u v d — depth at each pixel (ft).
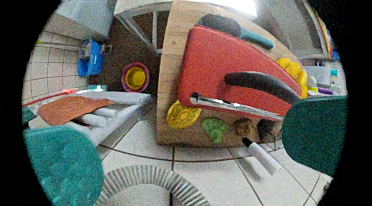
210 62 0.210
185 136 0.712
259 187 0.340
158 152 0.658
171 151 0.694
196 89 0.229
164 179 0.268
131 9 0.559
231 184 0.410
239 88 0.233
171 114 0.594
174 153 0.680
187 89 0.228
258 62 0.211
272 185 0.317
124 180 0.206
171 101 0.625
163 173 0.285
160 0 0.546
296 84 0.238
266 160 0.398
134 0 0.498
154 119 1.254
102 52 2.351
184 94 0.233
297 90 0.247
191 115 0.594
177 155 0.659
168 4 0.622
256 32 0.478
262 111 0.218
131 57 2.759
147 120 1.189
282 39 2.517
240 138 0.753
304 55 1.286
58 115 0.218
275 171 0.299
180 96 0.237
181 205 0.293
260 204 0.225
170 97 0.617
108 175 0.185
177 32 0.487
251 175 0.453
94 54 2.020
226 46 0.198
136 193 0.308
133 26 0.920
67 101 0.413
